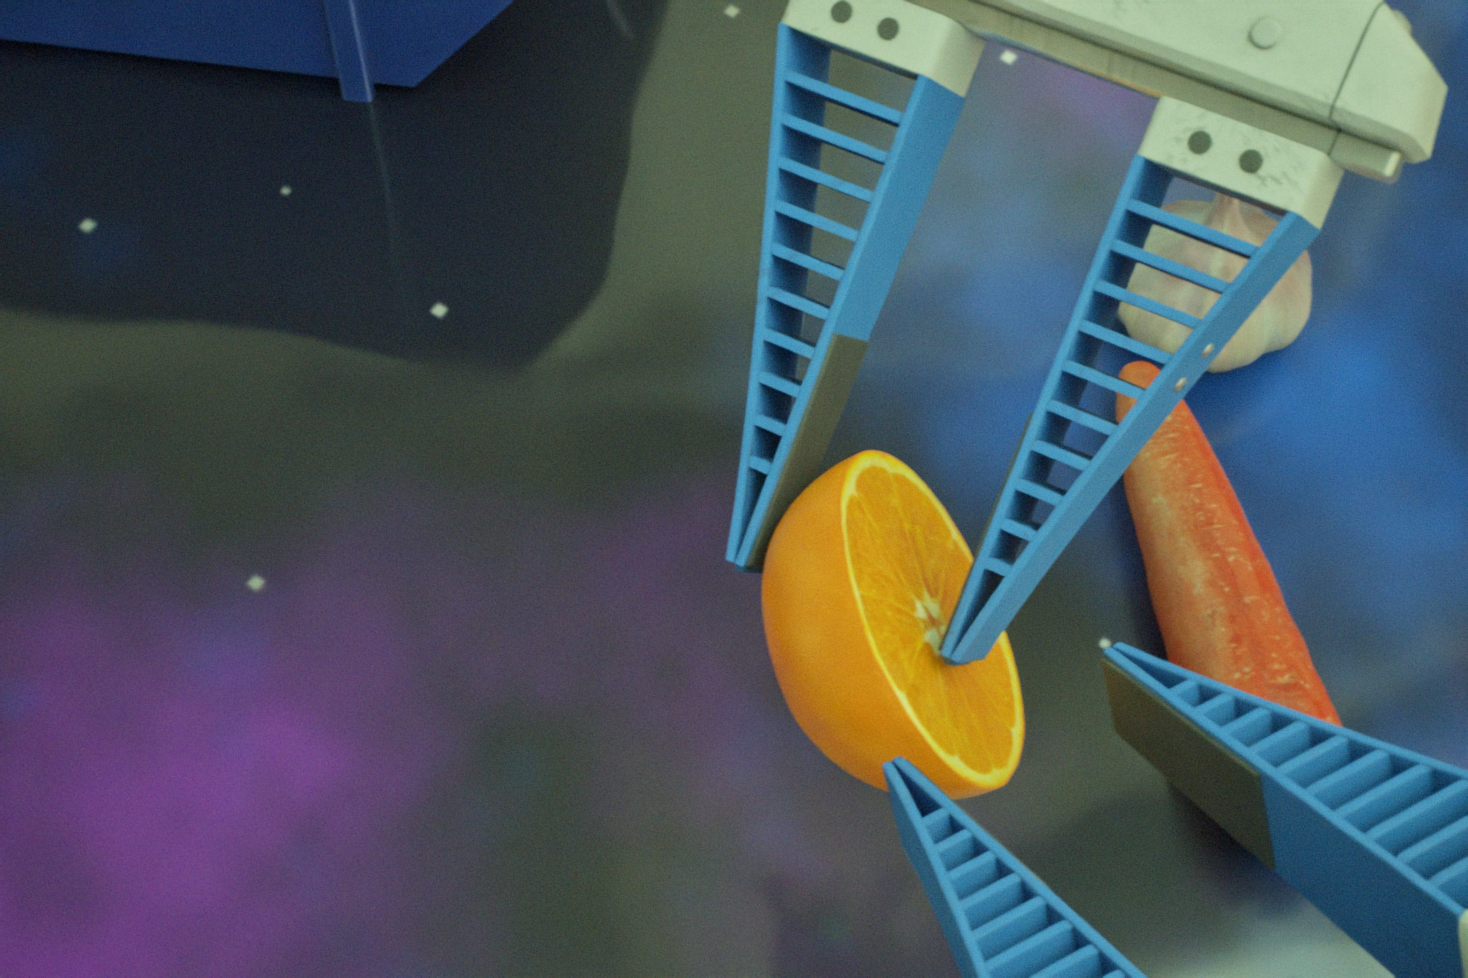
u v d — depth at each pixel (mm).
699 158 893
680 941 754
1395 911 466
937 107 562
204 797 779
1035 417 543
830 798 775
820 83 558
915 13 551
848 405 843
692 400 845
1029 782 776
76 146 901
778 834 770
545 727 788
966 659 553
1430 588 806
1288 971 746
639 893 761
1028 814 771
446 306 865
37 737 790
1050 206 880
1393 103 514
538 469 833
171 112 907
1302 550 813
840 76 910
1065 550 815
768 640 554
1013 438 835
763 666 797
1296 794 482
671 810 774
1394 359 848
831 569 539
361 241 878
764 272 562
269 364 855
